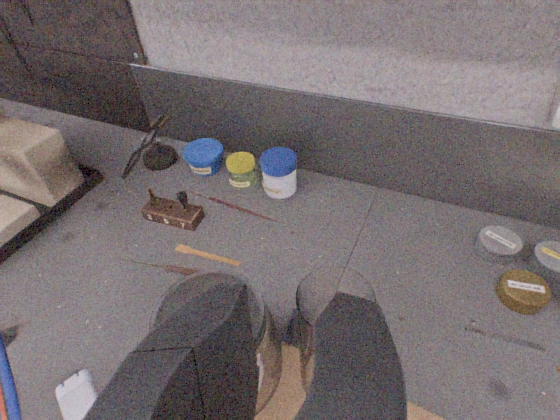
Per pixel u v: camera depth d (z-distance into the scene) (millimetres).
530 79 444
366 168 611
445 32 448
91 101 793
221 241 559
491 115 487
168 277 517
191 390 117
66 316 482
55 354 447
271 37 542
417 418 374
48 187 590
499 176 527
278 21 523
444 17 439
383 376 102
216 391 131
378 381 100
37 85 834
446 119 506
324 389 98
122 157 726
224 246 552
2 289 518
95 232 586
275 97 595
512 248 496
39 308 493
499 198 549
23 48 773
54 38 720
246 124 656
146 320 472
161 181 668
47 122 835
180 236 571
